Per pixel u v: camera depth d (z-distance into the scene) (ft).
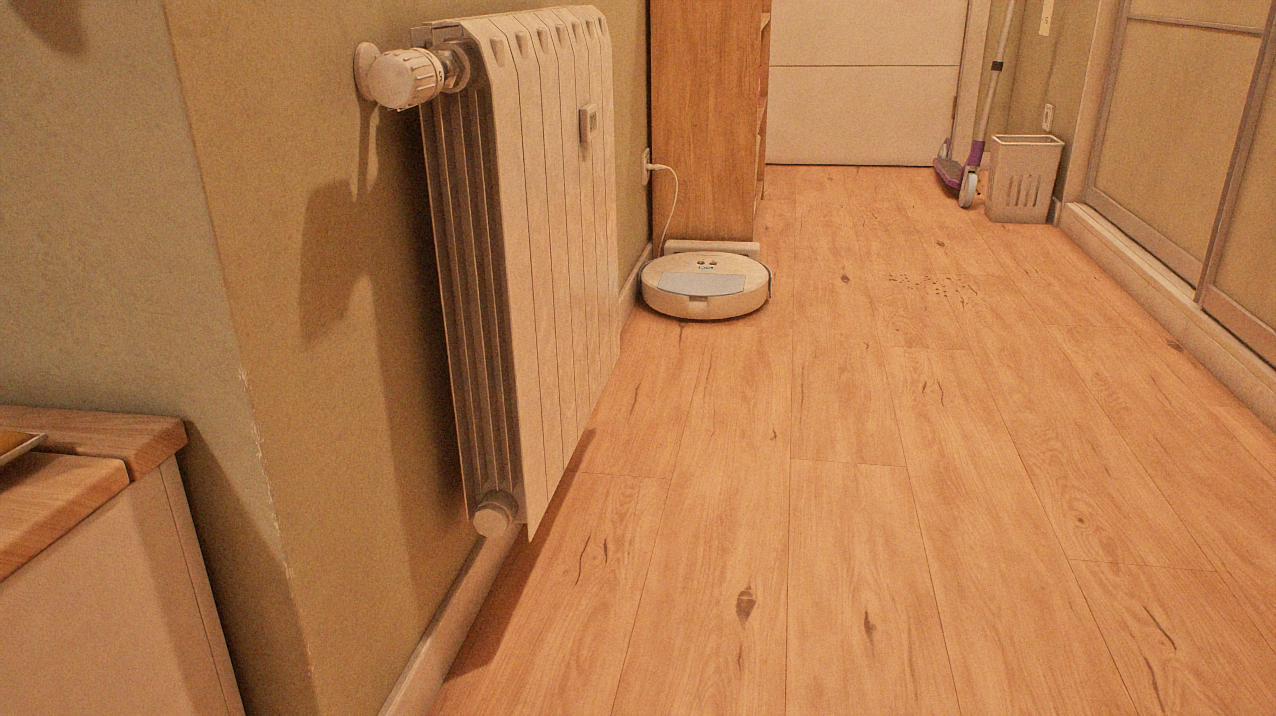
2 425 2.060
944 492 4.448
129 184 1.880
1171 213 6.924
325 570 2.453
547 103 3.201
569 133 3.542
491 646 3.471
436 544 3.261
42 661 1.743
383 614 2.841
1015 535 4.097
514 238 2.899
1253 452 4.763
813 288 7.407
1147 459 4.714
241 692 2.491
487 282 2.975
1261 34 5.728
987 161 11.709
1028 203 9.121
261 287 2.080
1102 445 4.863
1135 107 7.768
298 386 2.263
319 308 2.346
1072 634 3.477
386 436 2.792
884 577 3.827
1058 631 3.494
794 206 10.084
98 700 1.896
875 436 5.003
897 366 5.895
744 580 3.824
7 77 1.826
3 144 1.893
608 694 3.226
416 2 2.839
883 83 11.641
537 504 3.363
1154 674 3.271
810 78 11.775
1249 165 5.541
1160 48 7.303
